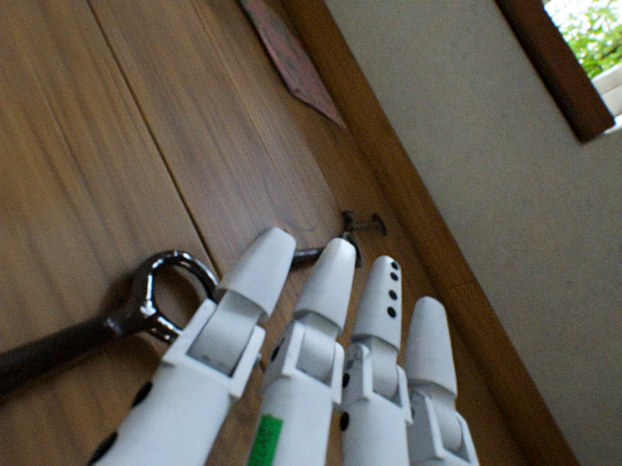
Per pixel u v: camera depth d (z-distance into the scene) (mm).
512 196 412
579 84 339
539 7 344
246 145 173
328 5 495
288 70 318
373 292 78
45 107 85
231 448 84
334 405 50
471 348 462
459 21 405
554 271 403
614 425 402
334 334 62
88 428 62
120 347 73
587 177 368
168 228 101
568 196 381
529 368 442
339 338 160
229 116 172
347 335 169
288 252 66
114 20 127
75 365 65
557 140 376
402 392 61
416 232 472
